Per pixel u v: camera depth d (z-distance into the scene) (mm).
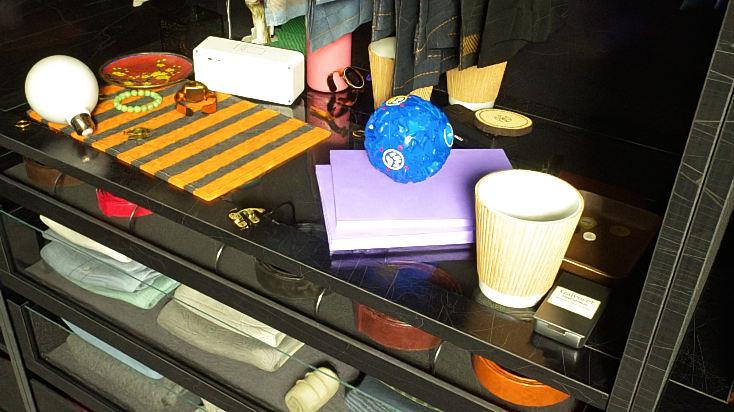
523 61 1147
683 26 998
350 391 948
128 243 945
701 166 497
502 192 748
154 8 1313
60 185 1083
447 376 789
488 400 762
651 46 1032
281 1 913
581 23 1072
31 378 1341
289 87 1101
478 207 696
